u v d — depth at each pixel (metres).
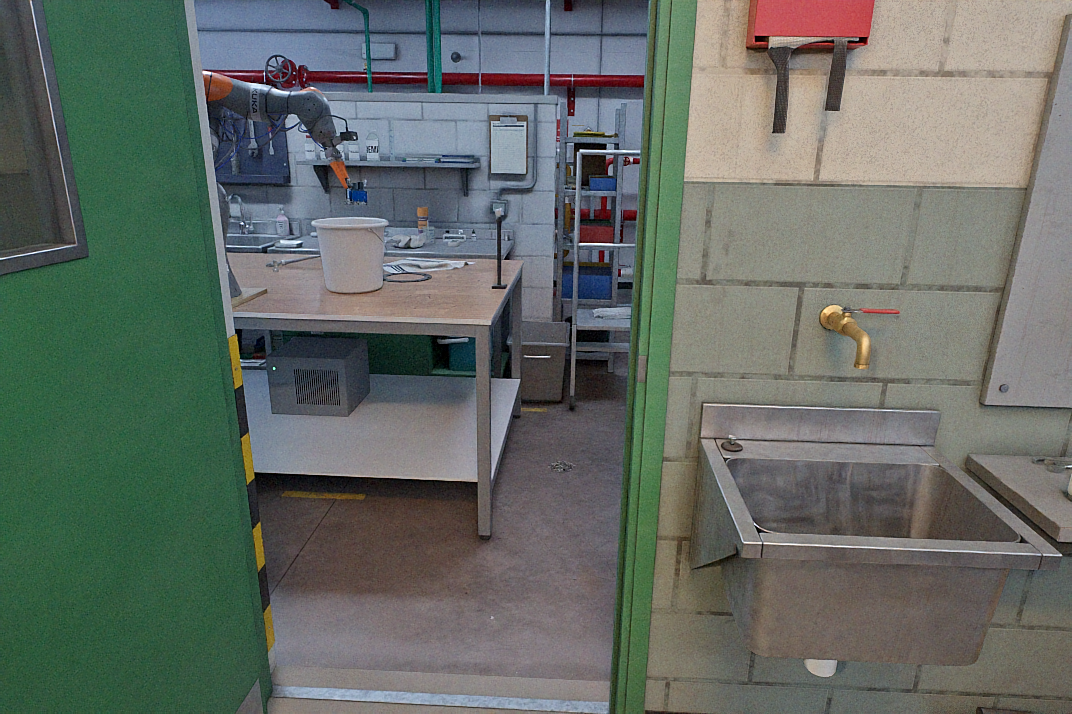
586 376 4.519
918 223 1.329
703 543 1.416
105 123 1.096
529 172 4.110
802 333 1.405
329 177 4.176
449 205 4.192
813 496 1.398
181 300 1.316
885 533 1.411
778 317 1.398
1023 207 1.307
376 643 2.070
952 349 1.400
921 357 1.409
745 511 1.176
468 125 4.046
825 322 1.388
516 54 6.707
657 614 1.628
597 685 1.924
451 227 4.232
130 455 1.187
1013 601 1.570
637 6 6.528
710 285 1.385
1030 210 1.292
